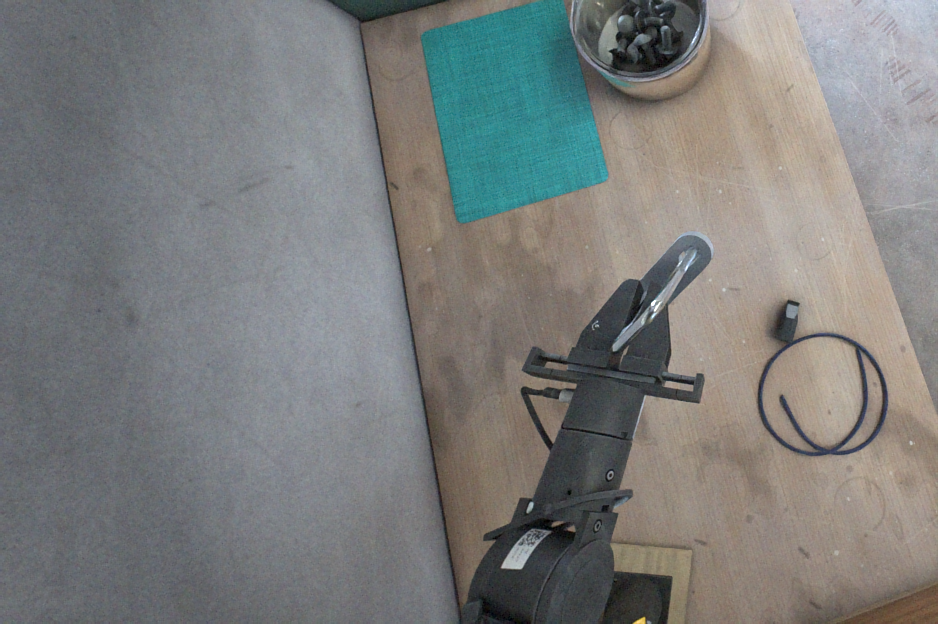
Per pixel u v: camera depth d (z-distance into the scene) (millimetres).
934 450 618
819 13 1624
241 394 421
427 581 548
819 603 582
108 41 404
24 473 294
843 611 581
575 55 710
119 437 339
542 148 682
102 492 324
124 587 321
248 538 396
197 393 391
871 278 659
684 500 600
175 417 373
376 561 496
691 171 682
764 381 627
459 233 657
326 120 604
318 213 555
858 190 1507
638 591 545
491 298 642
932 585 581
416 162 675
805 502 603
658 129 693
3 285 308
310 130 576
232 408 412
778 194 678
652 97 680
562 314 640
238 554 386
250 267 460
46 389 313
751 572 587
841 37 1608
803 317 647
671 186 677
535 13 722
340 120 627
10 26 348
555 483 284
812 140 695
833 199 679
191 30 474
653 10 647
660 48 660
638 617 510
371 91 702
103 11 407
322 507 460
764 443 615
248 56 526
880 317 649
